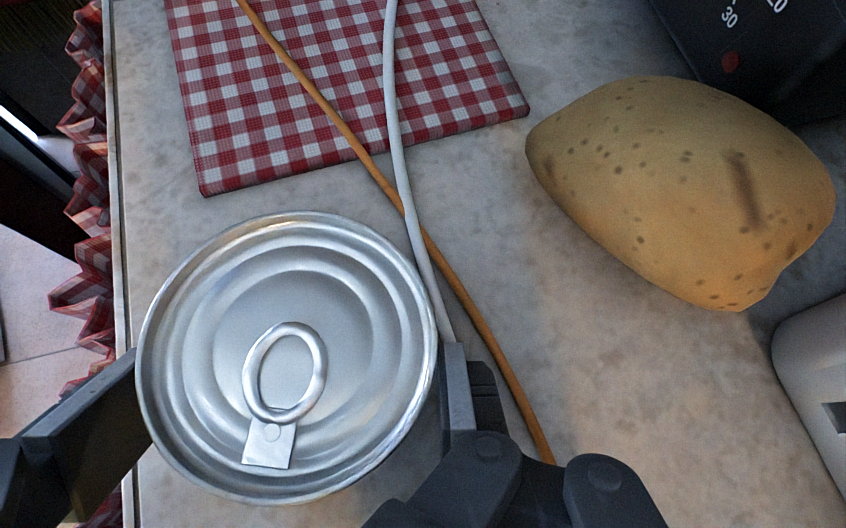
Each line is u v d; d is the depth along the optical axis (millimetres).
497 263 159
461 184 170
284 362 111
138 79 180
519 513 72
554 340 150
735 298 118
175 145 169
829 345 125
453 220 164
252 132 168
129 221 157
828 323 127
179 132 171
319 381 108
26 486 80
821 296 161
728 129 115
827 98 148
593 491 69
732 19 148
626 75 194
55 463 86
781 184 107
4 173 358
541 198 169
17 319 974
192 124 167
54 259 1027
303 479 102
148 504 126
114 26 189
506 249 161
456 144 176
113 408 100
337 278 120
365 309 117
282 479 101
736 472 138
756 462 139
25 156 763
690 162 112
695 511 133
